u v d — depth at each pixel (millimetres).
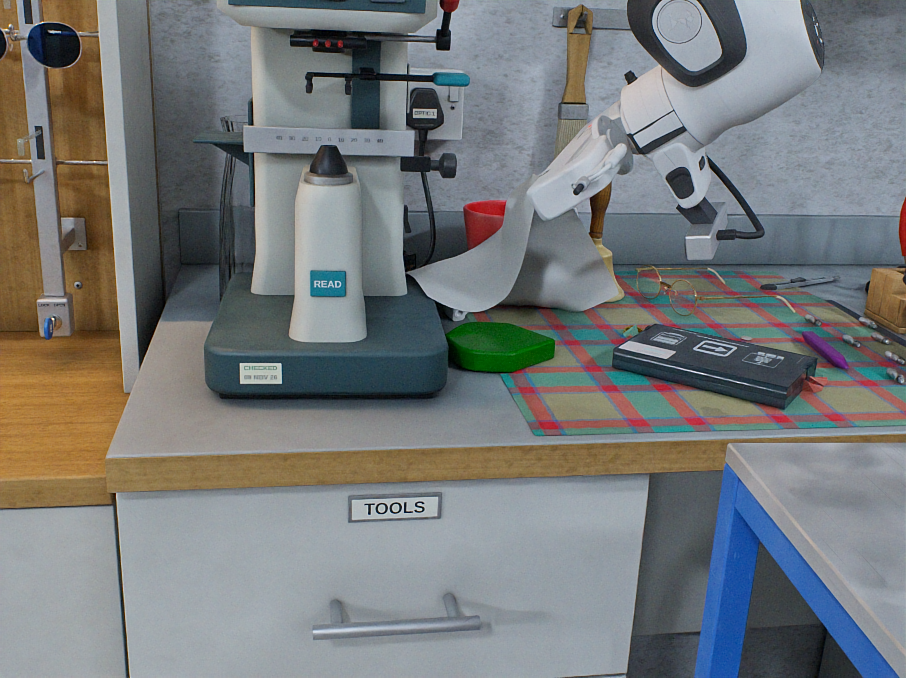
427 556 828
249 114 923
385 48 909
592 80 1284
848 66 1335
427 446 774
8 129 1151
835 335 1090
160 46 1186
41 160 1072
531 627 868
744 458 714
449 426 811
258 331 864
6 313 1219
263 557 803
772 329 1101
